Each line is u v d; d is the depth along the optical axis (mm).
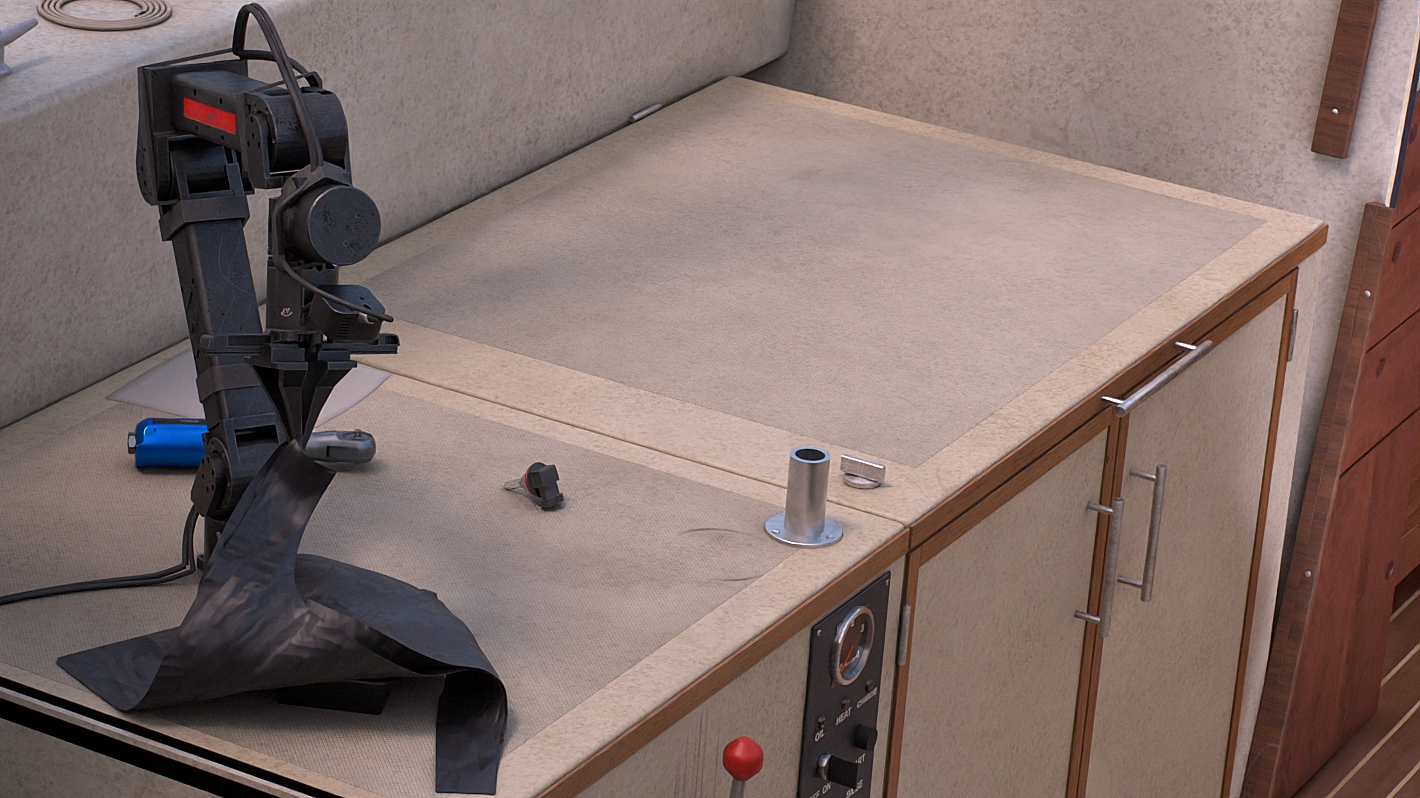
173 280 3899
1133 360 4055
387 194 4204
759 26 4852
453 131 4289
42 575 3432
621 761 3249
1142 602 4253
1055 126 4775
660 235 4286
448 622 3286
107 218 3779
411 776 3147
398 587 3346
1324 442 4623
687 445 3778
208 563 3194
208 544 3436
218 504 3405
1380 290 4843
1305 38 4619
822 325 4079
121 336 3846
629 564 3529
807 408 3878
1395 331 4936
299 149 3196
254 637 3171
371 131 4146
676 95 4710
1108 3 4729
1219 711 4569
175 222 3421
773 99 4727
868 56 4882
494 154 4376
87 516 3547
